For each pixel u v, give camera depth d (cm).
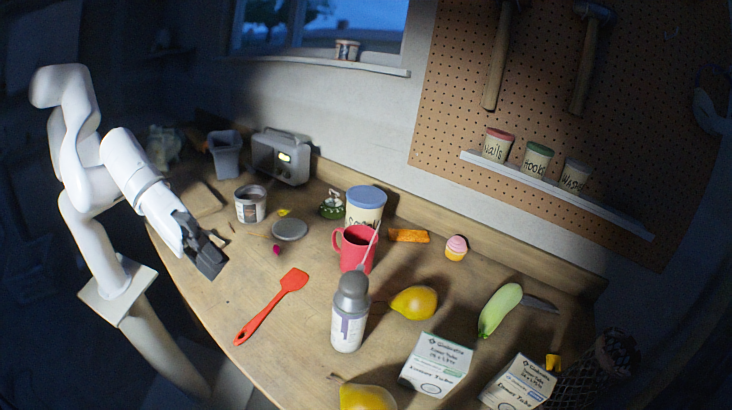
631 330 51.1
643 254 45.0
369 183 88.6
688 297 36.2
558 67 46.9
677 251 38.9
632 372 19.1
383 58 79.2
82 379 50.3
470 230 73.7
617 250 49.8
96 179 25.7
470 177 68.9
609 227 50.1
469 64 58.7
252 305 47.0
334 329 39.9
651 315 46.0
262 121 115.0
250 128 120.5
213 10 114.8
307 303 50.7
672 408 33.6
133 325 47.5
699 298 32.9
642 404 31.5
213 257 31.8
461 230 75.3
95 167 26.5
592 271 57.2
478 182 68.1
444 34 59.0
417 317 47.2
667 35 25.6
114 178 27.7
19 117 64.4
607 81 40.9
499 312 48.6
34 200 85.9
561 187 50.0
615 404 56.0
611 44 36.8
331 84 86.6
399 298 50.1
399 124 78.0
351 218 70.2
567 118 49.8
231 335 39.7
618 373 20.0
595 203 48.1
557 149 53.6
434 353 32.8
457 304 56.0
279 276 55.6
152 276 54.1
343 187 95.8
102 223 156.8
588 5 31.9
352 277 36.3
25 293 52.1
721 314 18.3
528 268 66.6
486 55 55.5
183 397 77.1
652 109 35.6
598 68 41.1
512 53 51.8
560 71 46.9
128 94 183.4
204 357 100.8
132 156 28.8
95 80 141.1
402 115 76.4
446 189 76.5
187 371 69.8
